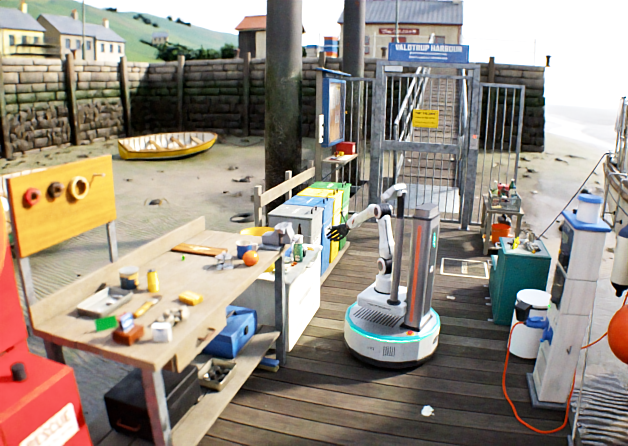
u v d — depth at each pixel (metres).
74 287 1.829
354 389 2.687
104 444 1.797
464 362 2.954
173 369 1.674
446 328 3.410
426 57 5.522
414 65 5.563
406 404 2.541
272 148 5.103
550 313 2.499
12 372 1.290
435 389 2.673
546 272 3.245
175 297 1.957
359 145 8.665
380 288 2.997
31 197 1.556
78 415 1.438
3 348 1.422
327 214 4.197
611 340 2.066
